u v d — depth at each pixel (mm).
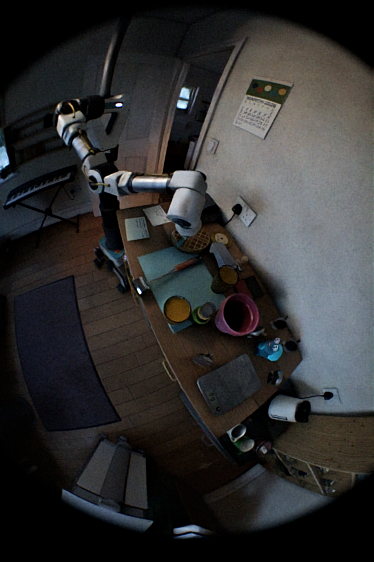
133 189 387
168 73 560
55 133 629
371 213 236
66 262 1308
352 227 312
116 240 1057
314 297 507
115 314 1250
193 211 318
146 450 647
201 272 657
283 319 568
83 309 1163
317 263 468
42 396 556
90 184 379
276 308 674
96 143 442
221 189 800
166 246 675
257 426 490
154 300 540
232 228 831
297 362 551
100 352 1036
